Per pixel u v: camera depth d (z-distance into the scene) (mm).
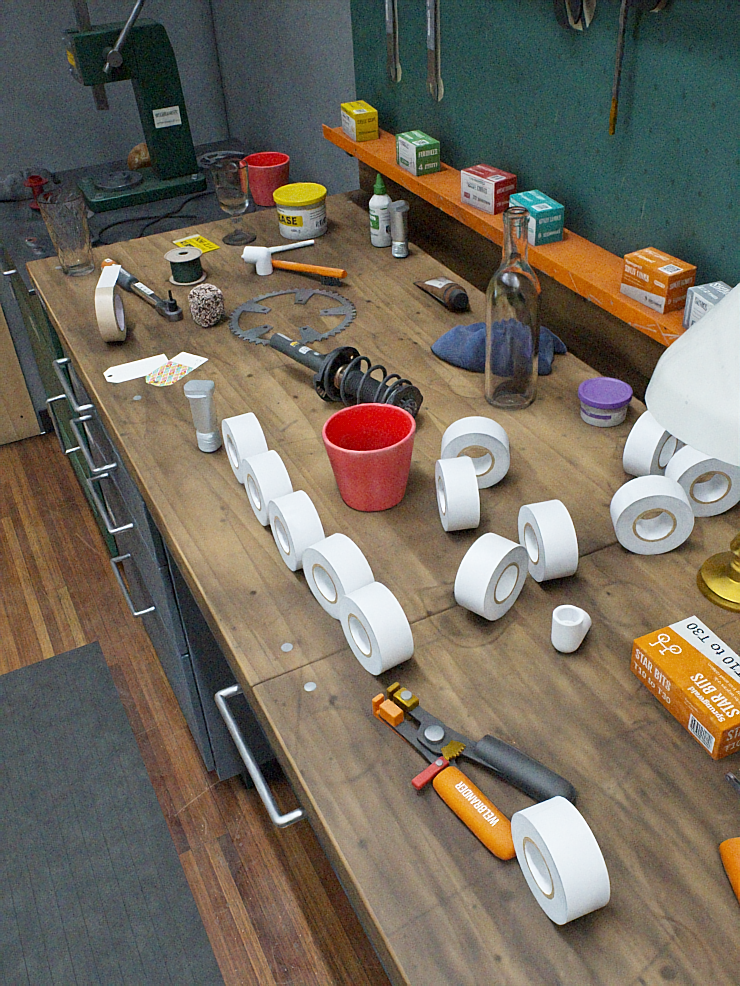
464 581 964
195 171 2398
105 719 2100
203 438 1264
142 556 1739
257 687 944
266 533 1135
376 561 1084
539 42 1367
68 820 1902
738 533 986
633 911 743
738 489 1093
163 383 1431
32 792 1960
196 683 1752
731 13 1058
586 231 1399
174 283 1709
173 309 1587
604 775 841
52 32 2505
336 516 1154
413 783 829
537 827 711
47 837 1874
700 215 1187
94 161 2708
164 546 1533
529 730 884
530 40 1384
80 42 2143
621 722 885
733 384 485
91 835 1872
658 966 709
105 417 1394
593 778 839
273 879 1779
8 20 2450
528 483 1185
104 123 2669
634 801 819
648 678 908
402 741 882
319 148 2259
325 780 852
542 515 1003
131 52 2198
